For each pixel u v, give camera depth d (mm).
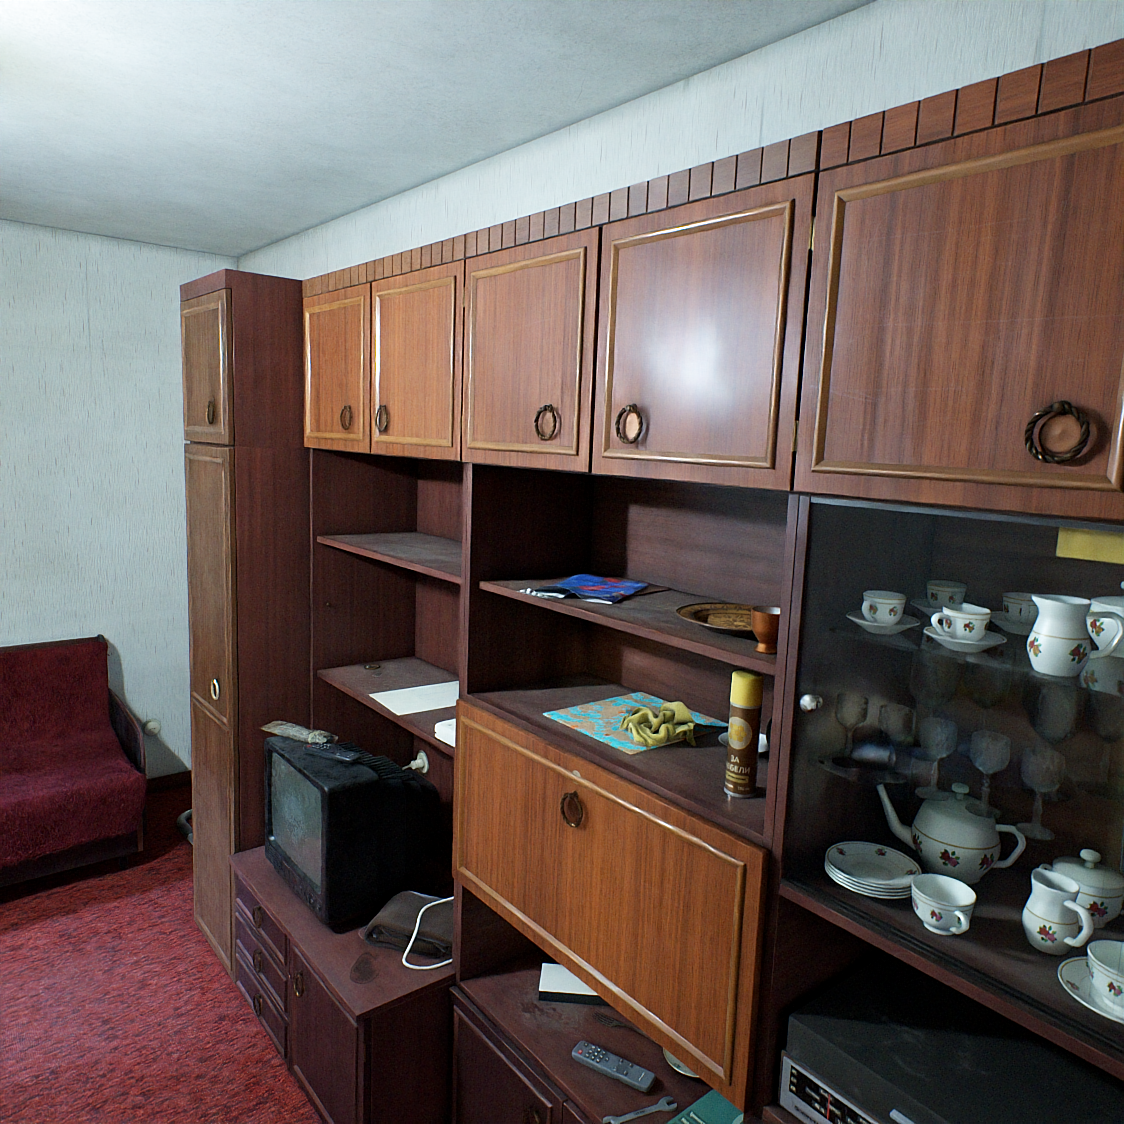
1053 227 952
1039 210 962
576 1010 2026
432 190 2725
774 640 1402
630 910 1570
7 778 3303
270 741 2503
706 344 1348
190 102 2146
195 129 2342
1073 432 947
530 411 1717
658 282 1421
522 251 1706
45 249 3657
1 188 3062
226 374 2462
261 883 2501
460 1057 2090
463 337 1898
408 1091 2084
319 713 2762
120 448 3936
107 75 2004
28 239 3616
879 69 1532
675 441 1412
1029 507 988
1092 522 957
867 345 1133
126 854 3427
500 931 2174
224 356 2464
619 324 1500
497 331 1789
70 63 1947
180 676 4240
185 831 3765
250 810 2682
